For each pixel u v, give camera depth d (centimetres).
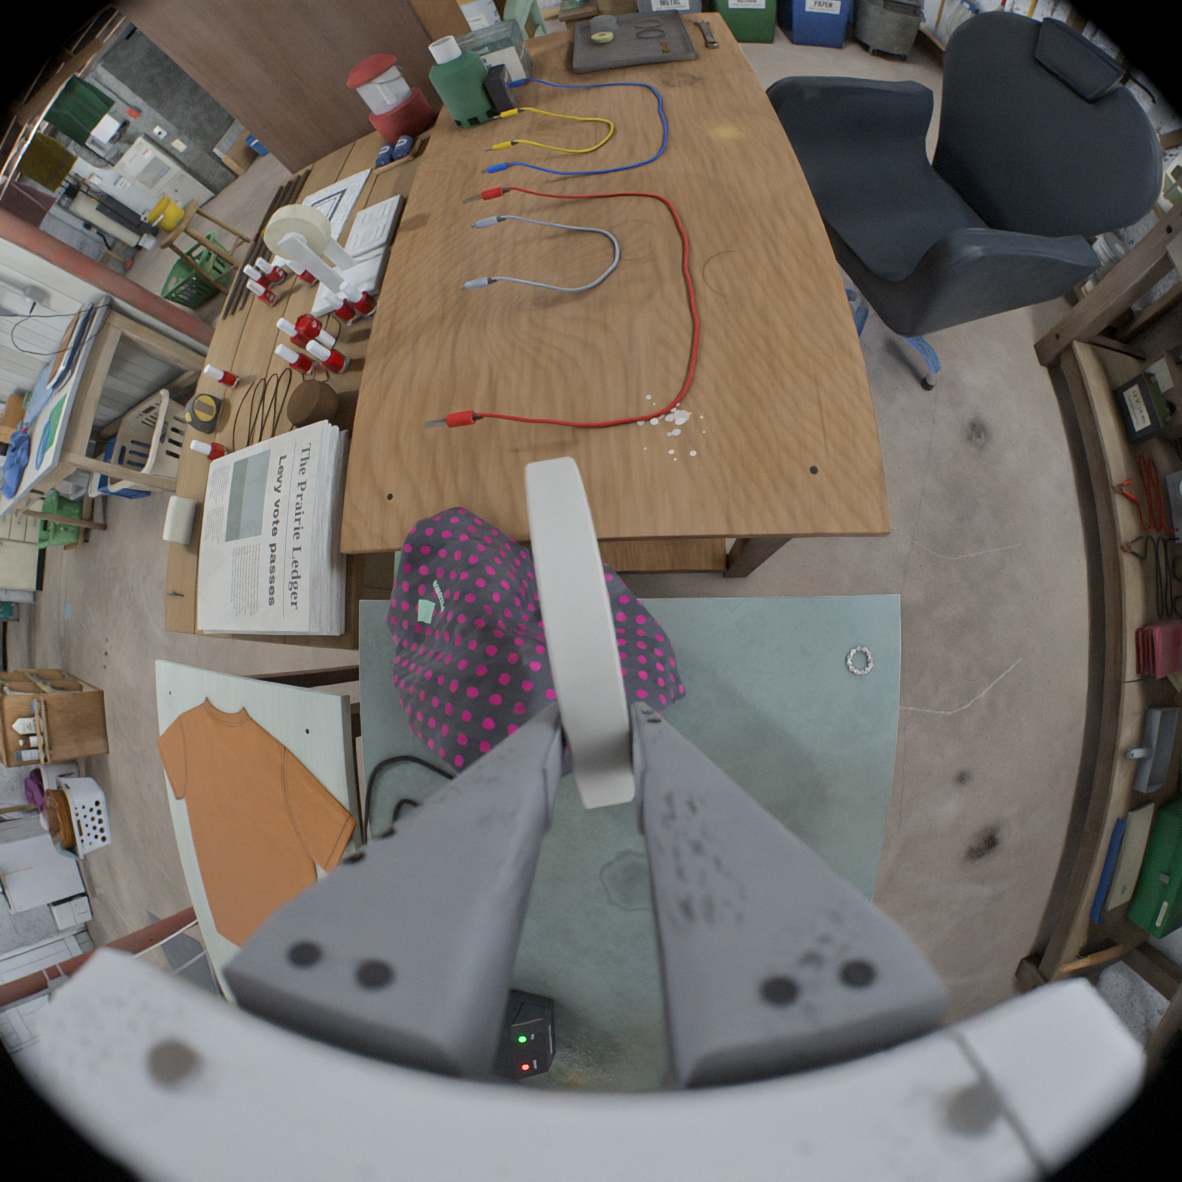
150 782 180.9
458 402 46.9
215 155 201.5
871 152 70.5
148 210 226.2
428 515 46.4
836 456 37.8
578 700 12.9
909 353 113.3
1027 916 85.8
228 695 60.2
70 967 58.6
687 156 43.7
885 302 73.3
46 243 59.0
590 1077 36.7
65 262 70.9
